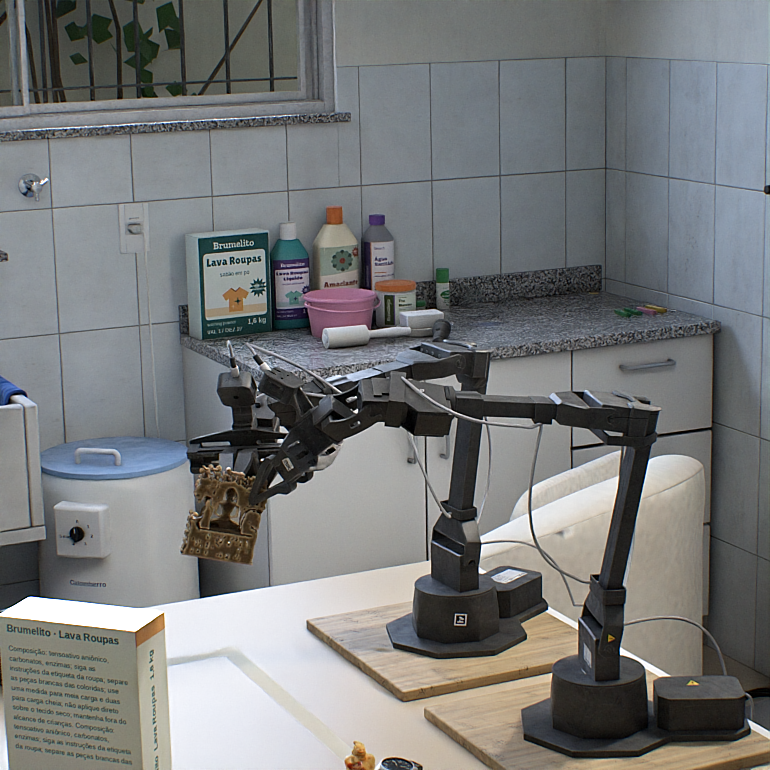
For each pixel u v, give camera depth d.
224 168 4.610
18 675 2.280
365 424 2.341
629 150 4.976
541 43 4.937
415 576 3.192
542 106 4.970
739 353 4.633
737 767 2.384
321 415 2.349
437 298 4.886
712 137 4.634
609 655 2.424
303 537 4.274
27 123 4.389
